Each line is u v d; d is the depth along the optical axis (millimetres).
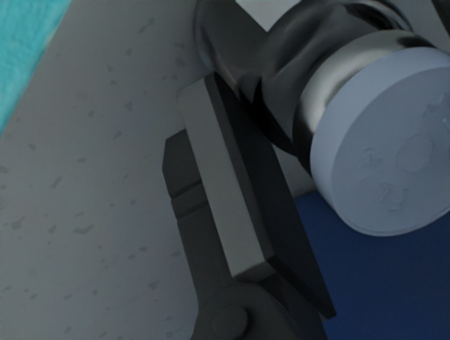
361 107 128
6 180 172
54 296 191
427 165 139
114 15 163
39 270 186
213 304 128
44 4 64
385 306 174
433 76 131
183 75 175
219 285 135
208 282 136
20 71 66
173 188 147
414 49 133
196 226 142
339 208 137
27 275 185
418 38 139
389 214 142
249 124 156
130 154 180
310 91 138
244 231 132
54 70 164
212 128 144
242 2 154
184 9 168
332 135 131
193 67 175
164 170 150
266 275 132
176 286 202
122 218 187
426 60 131
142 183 184
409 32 141
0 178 171
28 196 176
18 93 67
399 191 140
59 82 166
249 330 123
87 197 181
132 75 171
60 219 181
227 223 134
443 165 141
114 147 177
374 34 138
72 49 163
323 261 185
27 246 181
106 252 190
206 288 136
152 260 196
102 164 178
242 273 130
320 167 134
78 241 186
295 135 141
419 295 176
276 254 129
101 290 195
